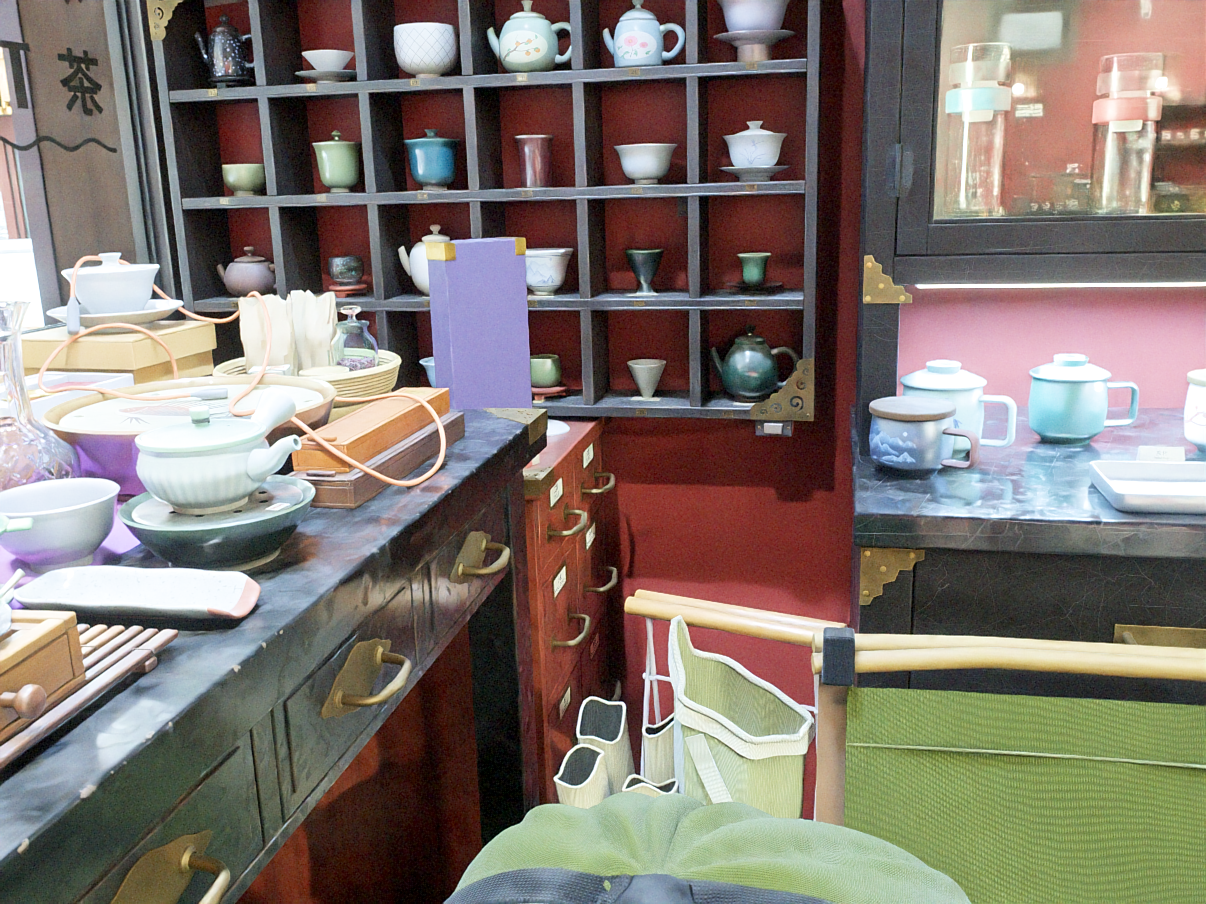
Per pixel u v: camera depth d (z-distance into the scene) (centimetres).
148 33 158.3
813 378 141.6
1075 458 121.1
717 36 137.7
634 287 155.9
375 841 140.3
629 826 69.7
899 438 113.3
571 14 137.2
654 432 160.4
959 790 95.4
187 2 154.7
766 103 146.2
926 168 116.1
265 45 147.5
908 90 114.6
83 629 60.5
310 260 161.4
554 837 70.8
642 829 70.2
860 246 141.1
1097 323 144.2
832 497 157.2
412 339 162.3
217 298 160.8
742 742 96.8
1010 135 139.9
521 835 72.6
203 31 158.7
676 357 157.0
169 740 52.0
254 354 114.2
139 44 157.8
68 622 52.8
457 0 151.4
